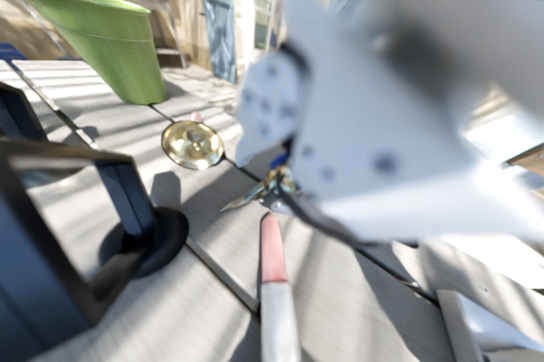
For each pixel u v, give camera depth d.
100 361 0.065
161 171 0.141
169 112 0.217
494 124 1.195
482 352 0.086
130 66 0.172
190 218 0.117
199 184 0.141
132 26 0.153
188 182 0.140
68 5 0.122
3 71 0.196
